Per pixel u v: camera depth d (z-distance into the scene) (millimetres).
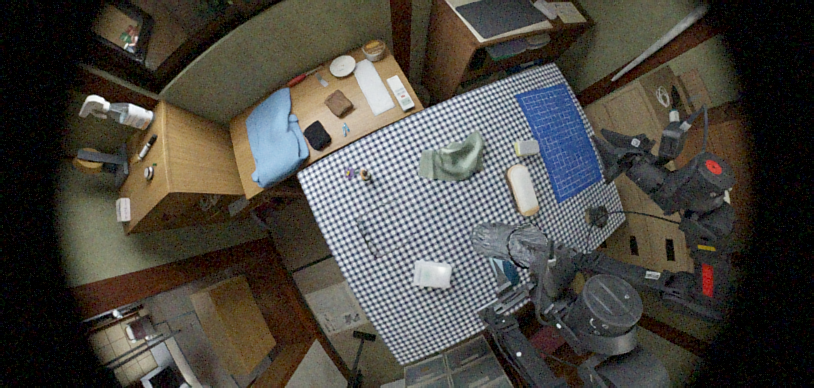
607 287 130
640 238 584
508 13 591
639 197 555
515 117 601
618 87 701
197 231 780
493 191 582
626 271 322
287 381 813
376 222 575
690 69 342
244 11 382
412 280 562
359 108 725
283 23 478
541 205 578
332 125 720
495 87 609
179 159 448
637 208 575
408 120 599
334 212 577
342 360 1310
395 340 545
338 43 685
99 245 294
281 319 1335
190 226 677
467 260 566
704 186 108
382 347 1324
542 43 848
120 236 381
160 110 401
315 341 1270
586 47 761
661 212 465
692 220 131
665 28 359
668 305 199
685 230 144
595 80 817
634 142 224
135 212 374
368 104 726
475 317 551
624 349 93
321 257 1383
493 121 599
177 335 1281
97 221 308
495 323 466
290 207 1411
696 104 365
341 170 587
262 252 1230
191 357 1261
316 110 725
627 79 633
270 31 479
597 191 582
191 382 1222
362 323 1338
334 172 586
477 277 562
